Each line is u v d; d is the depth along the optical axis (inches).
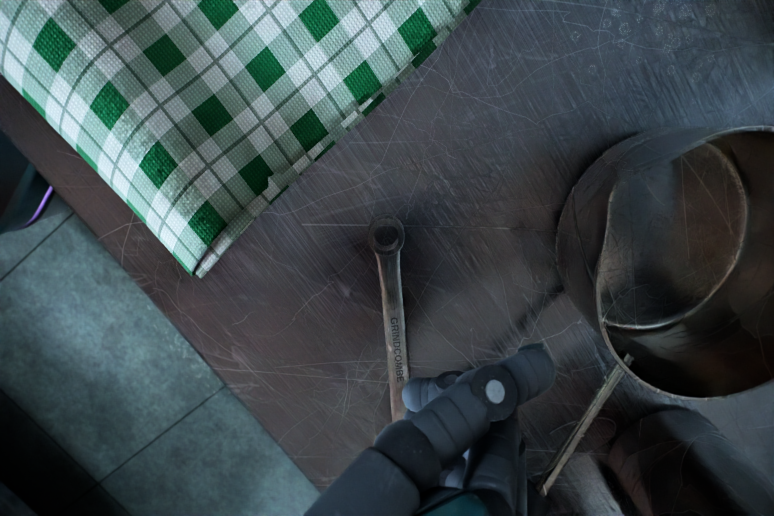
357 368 11.61
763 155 9.15
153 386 50.21
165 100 9.05
